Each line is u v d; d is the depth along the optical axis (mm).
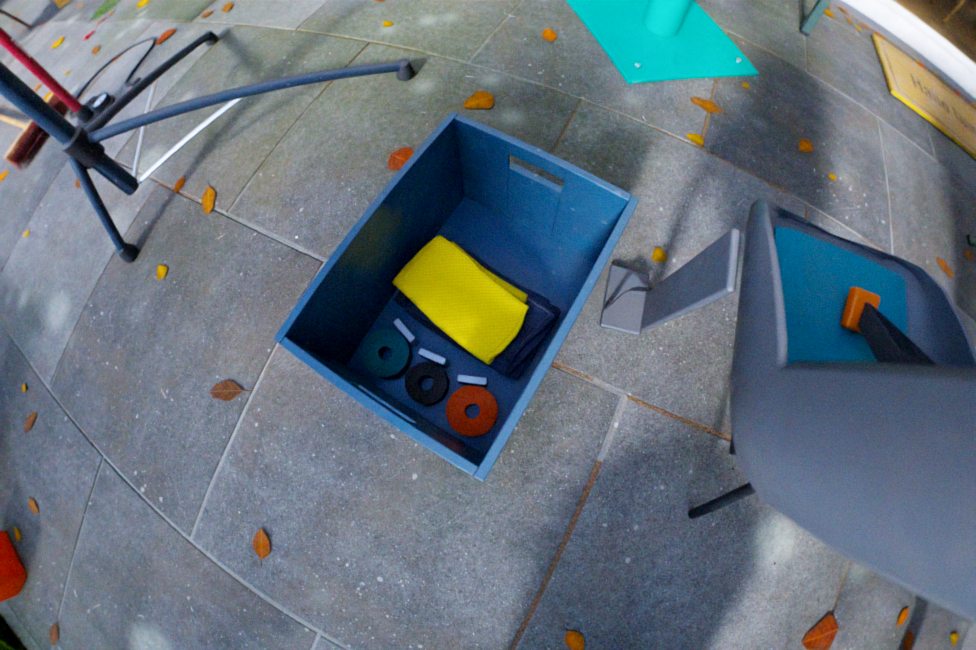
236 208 719
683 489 593
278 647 486
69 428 560
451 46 868
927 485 108
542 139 782
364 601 524
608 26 901
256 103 809
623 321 657
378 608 522
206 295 661
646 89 846
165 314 646
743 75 888
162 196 727
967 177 883
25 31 1122
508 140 510
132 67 890
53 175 756
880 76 991
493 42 878
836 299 346
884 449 137
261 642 485
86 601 454
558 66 856
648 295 651
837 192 791
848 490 154
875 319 294
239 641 480
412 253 642
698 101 841
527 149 506
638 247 716
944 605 95
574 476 597
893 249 756
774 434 225
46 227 702
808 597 531
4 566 401
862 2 1105
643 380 645
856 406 162
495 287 585
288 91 820
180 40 918
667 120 818
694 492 592
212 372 619
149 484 548
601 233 590
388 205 495
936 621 489
